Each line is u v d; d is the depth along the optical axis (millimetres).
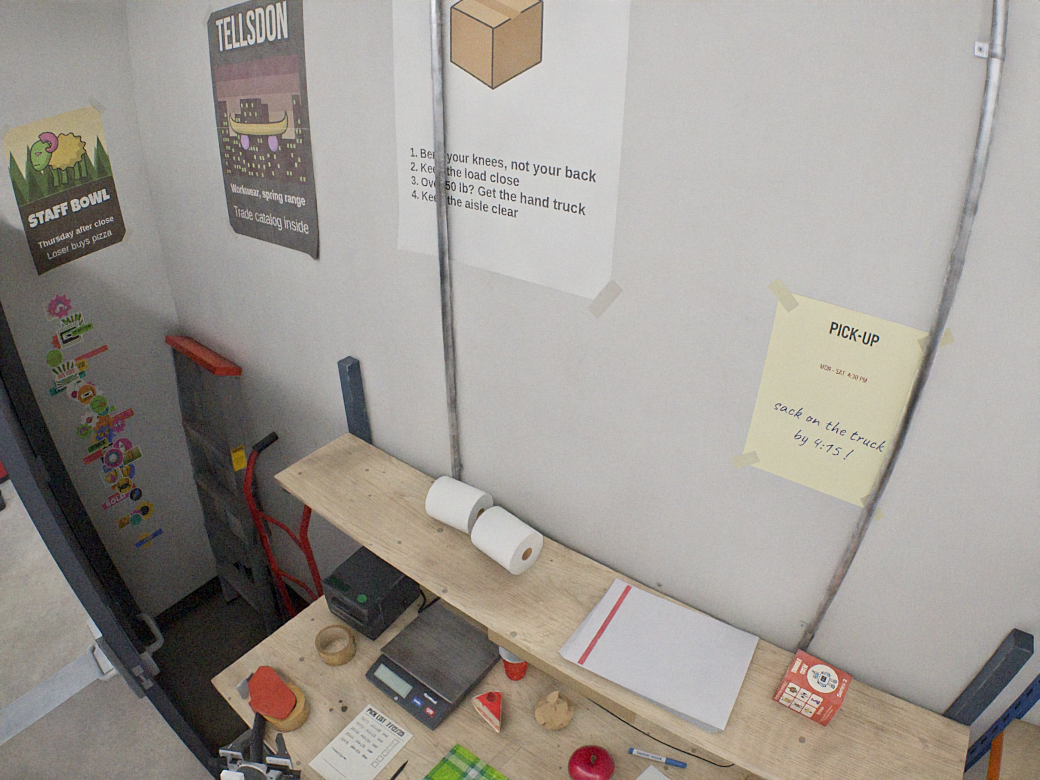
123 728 1906
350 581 1441
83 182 1603
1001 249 524
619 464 1020
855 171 600
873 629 823
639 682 847
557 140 826
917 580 744
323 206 1228
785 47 584
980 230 533
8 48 1211
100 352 1847
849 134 586
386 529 1159
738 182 696
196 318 1950
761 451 834
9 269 1478
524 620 969
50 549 934
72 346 1749
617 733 1213
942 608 730
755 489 869
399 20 893
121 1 1452
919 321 621
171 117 1522
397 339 1256
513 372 1085
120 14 1471
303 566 2296
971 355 592
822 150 614
